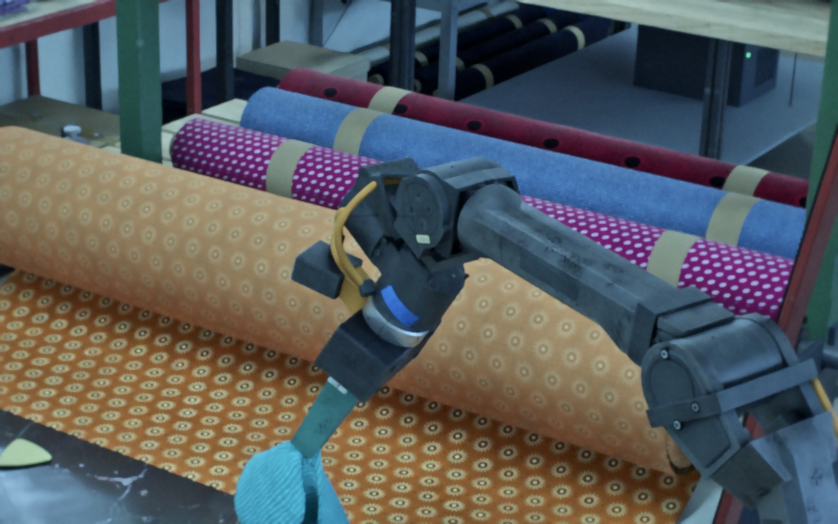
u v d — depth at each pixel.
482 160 1.366
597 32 6.248
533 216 1.310
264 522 1.540
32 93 4.614
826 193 1.342
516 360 1.710
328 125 2.429
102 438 1.854
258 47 5.467
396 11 4.900
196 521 1.705
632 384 1.650
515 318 1.716
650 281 1.229
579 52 5.738
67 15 3.884
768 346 1.175
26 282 2.164
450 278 1.398
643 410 1.647
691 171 2.303
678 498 1.742
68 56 4.774
